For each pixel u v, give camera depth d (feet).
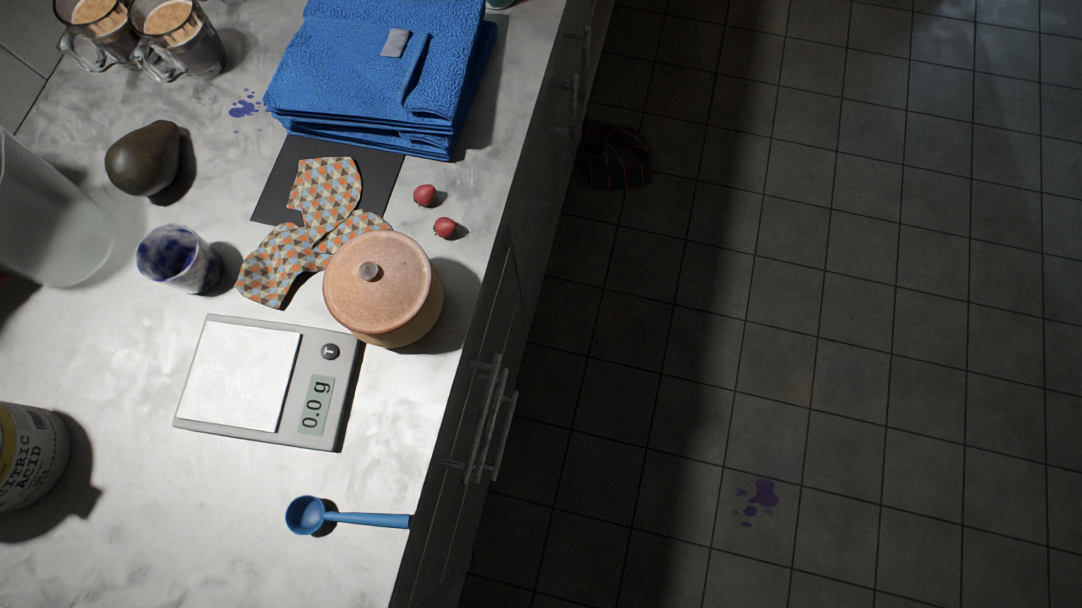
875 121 5.600
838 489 4.579
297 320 2.010
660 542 4.489
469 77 2.196
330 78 2.051
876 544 4.451
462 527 3.375
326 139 2.205
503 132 2.224
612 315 5.053
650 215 5.336
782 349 4.933
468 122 2.241
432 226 2.109
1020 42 5.851
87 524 1.817
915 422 4.725
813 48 5.876
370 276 1.668
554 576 4.430
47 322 2.027
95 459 1.878
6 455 1.648
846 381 4.839
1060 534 4.448
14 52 2.199
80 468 1.871
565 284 5.148
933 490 4.562
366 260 1.715
